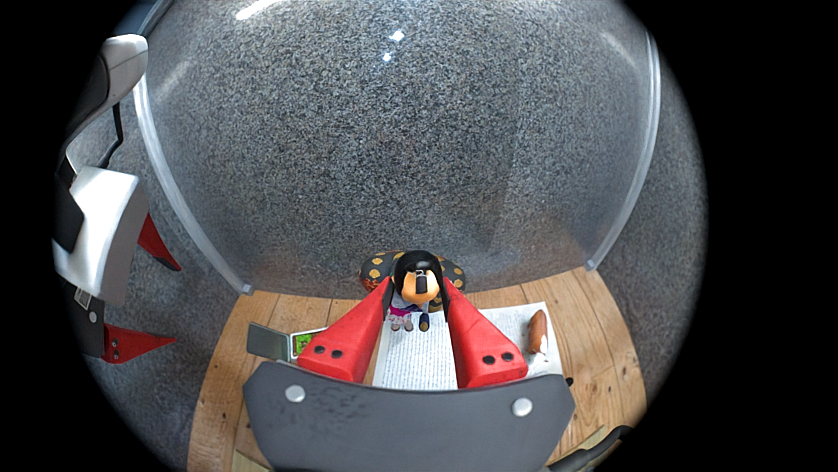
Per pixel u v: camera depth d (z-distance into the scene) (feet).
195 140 0.630
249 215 0.939
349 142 0.679
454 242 0.969
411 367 0.928
